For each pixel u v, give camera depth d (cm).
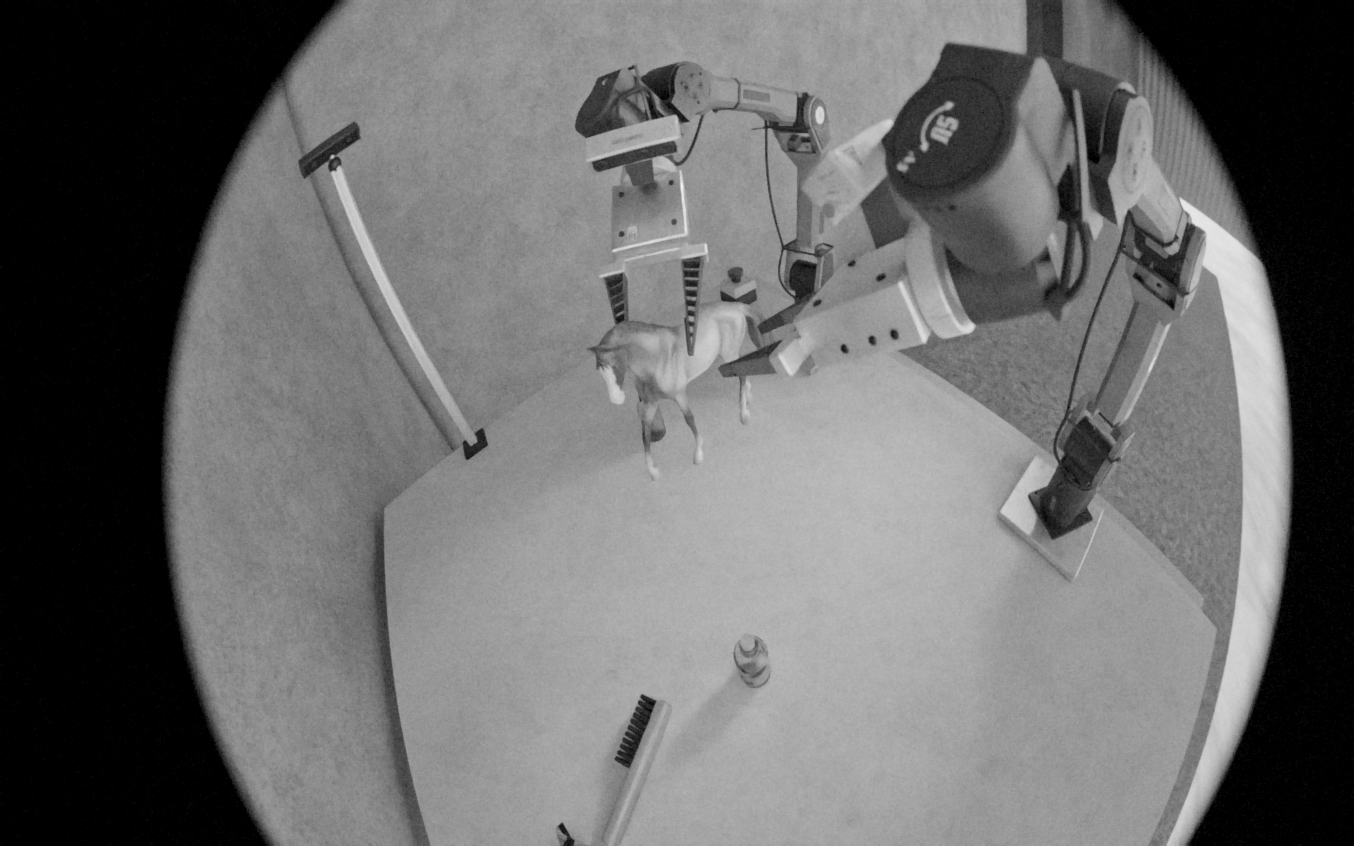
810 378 79.4
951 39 207.3
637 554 61.1
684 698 47.3
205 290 25.9
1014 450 61.1
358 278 111.6
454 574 63.5
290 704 28.7
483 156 121.2
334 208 91.3
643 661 50.9
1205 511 116.7
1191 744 66.4
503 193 134.4
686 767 42.1
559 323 180.3
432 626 57.4
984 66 9.3
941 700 41.6
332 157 37.0
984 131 9.7
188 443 21.3
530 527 67.5
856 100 203.0
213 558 23.1
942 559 52.5
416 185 110.2
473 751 44.5
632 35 124.6
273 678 27.6
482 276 146.8
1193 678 29.6
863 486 62.2
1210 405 152.2
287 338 56.7
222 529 26.4
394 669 52.7
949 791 35.1
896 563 53.6
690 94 36.9
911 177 12.3
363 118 81.3
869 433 68.5
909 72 209.1
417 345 64.9
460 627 56.9
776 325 35.0
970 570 50.6
